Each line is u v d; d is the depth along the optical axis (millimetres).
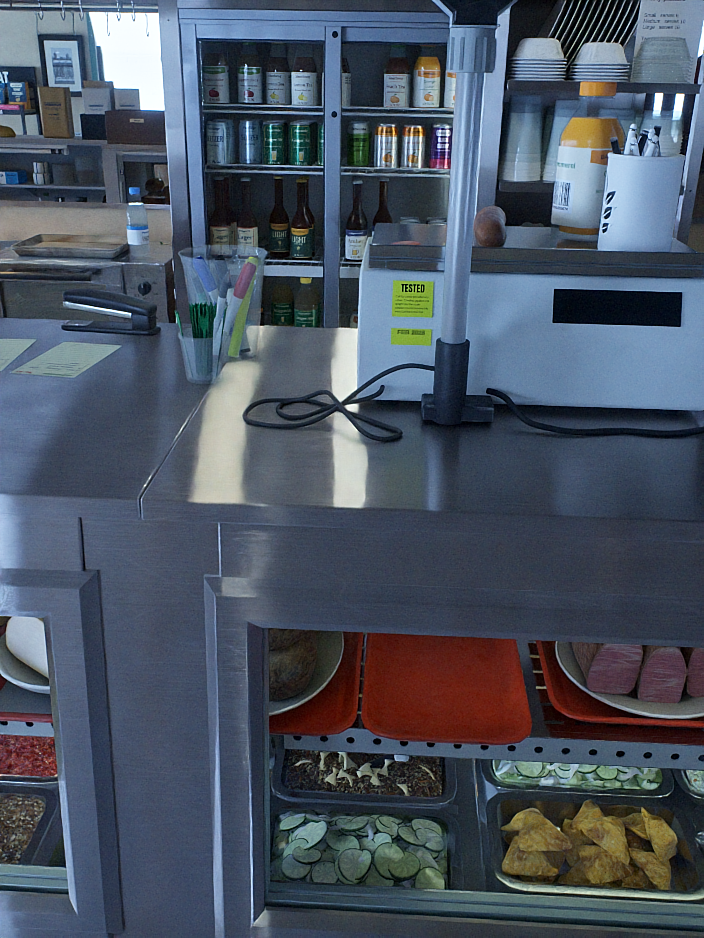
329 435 964
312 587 857
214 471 872
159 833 968
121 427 976
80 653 884
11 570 872
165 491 829
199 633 890
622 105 2873
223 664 879
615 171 973
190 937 1010
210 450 920
